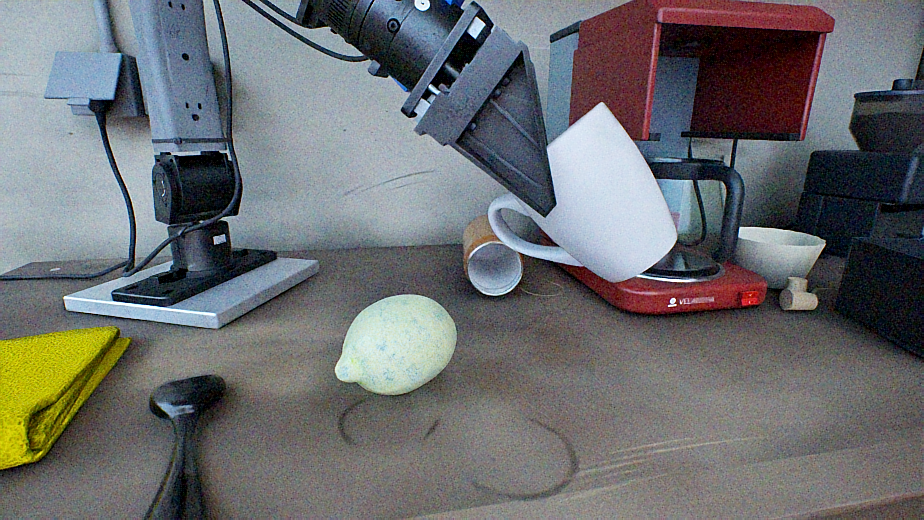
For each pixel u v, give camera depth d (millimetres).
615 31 475
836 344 437
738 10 421
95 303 484
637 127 446
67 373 334
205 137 493
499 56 237
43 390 312
